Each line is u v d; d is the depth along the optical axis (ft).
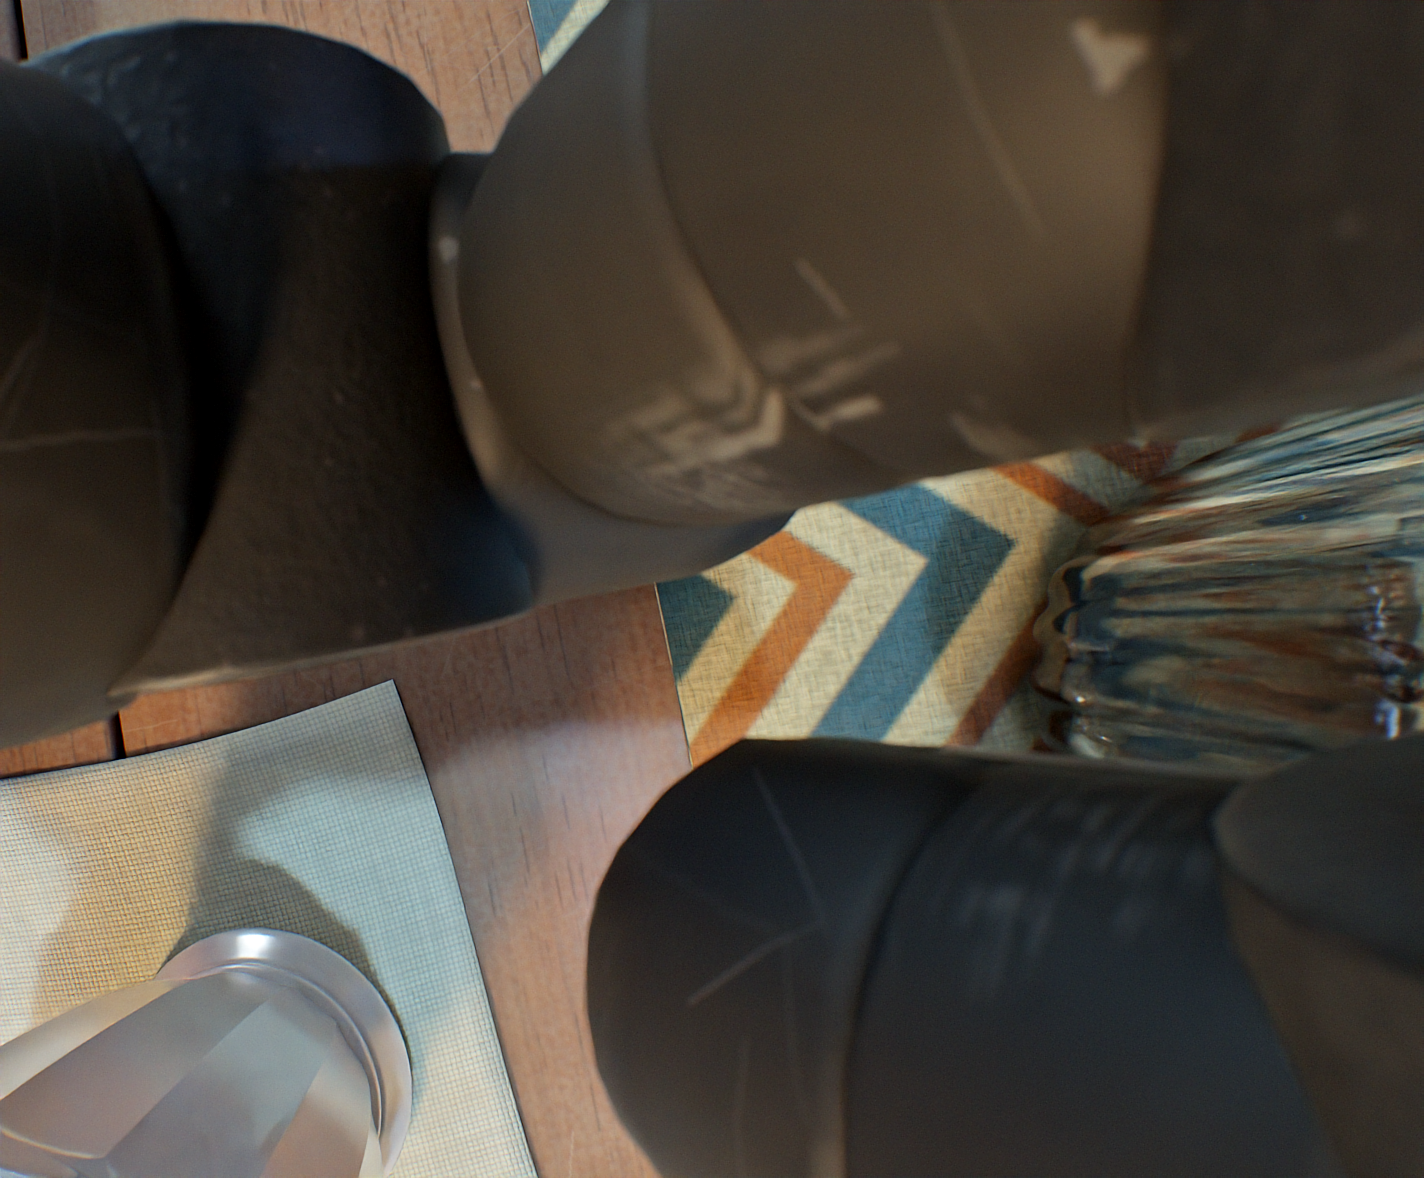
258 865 0.481
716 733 0.441
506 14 0.491
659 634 0.455
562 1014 0.452
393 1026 0.448
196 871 0.487
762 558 0.442
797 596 0.438
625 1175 0.441
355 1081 0.385
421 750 0.473
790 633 0.438
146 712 0.502
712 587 0.445
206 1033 0.327
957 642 0.424
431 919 0.462
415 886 0.465
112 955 0.493
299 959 0.452
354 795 0.474
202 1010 0.349
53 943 0.500
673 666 0.447
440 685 0.473
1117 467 0.416
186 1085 0.286
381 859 0.469
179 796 0.491
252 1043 0.336
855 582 0.434
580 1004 0.450
